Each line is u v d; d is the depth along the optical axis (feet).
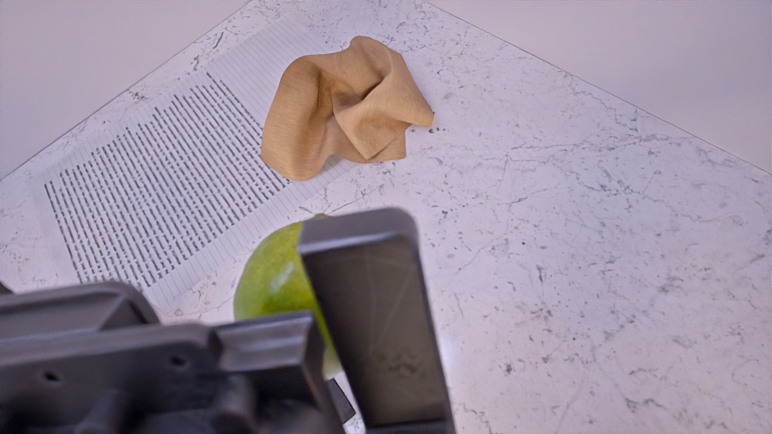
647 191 1.366
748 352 1.110
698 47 1.219
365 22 2.007
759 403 1.056
